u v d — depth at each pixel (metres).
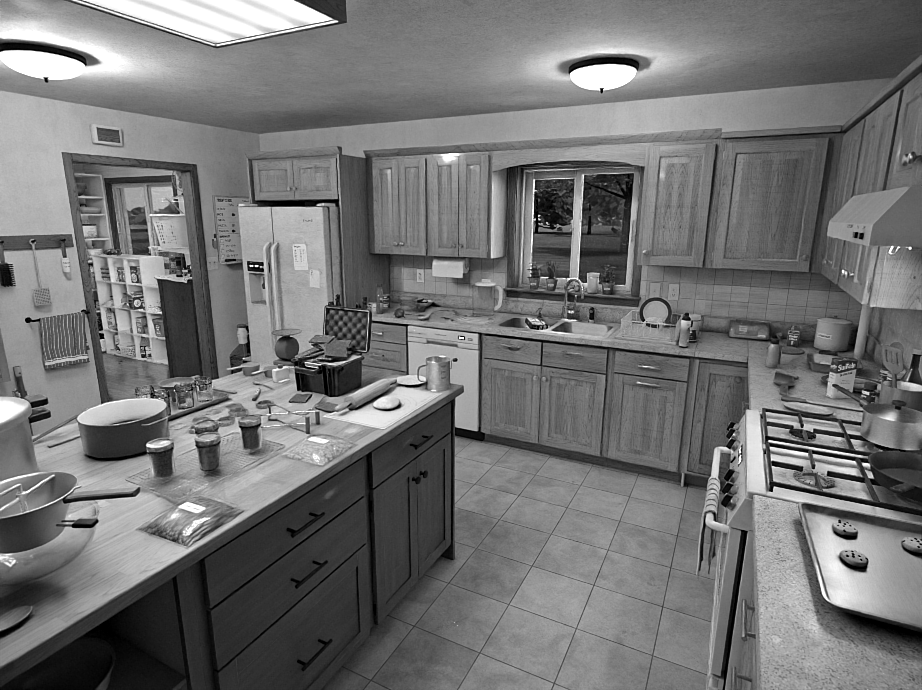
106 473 1.644
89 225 6.382
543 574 2.588
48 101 3.612
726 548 1.644
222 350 5.079
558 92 3.374
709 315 3.658
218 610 1.397
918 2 1.931
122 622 1.521
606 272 3.952
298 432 1.957
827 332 3.137
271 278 4.382
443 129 4.287
